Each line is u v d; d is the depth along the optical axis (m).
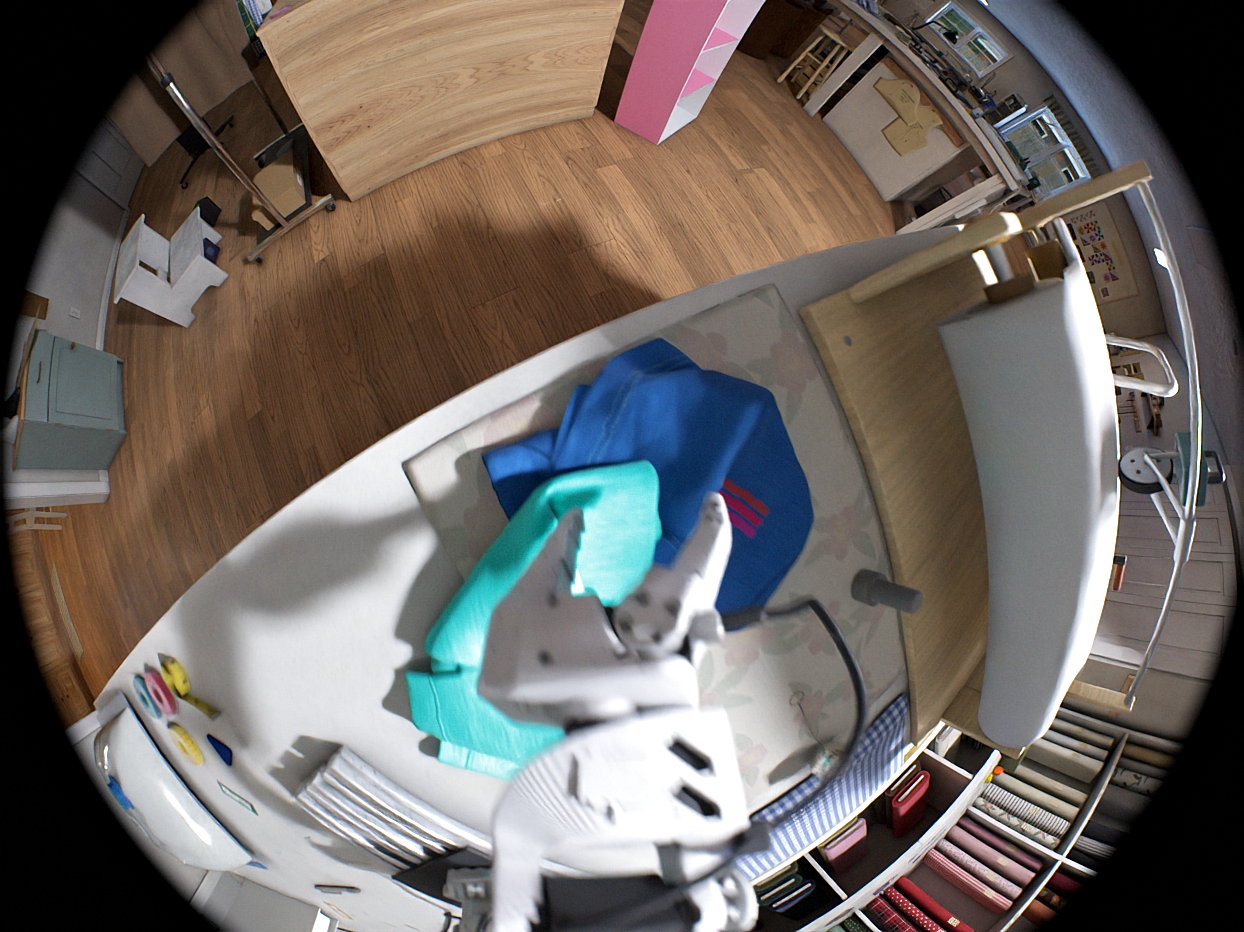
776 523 0.243
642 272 1.181
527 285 1.091
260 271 0.826
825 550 0.261
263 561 0.165
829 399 0.266
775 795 0.255
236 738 0.130
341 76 0.394
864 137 1.372
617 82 1.191
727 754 0.076
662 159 1.220
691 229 1.232
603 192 1.158
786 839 0.258
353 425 0.952
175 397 0.697
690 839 0.055
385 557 0.192
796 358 0.259
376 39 0.344
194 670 0.125
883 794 0.786
